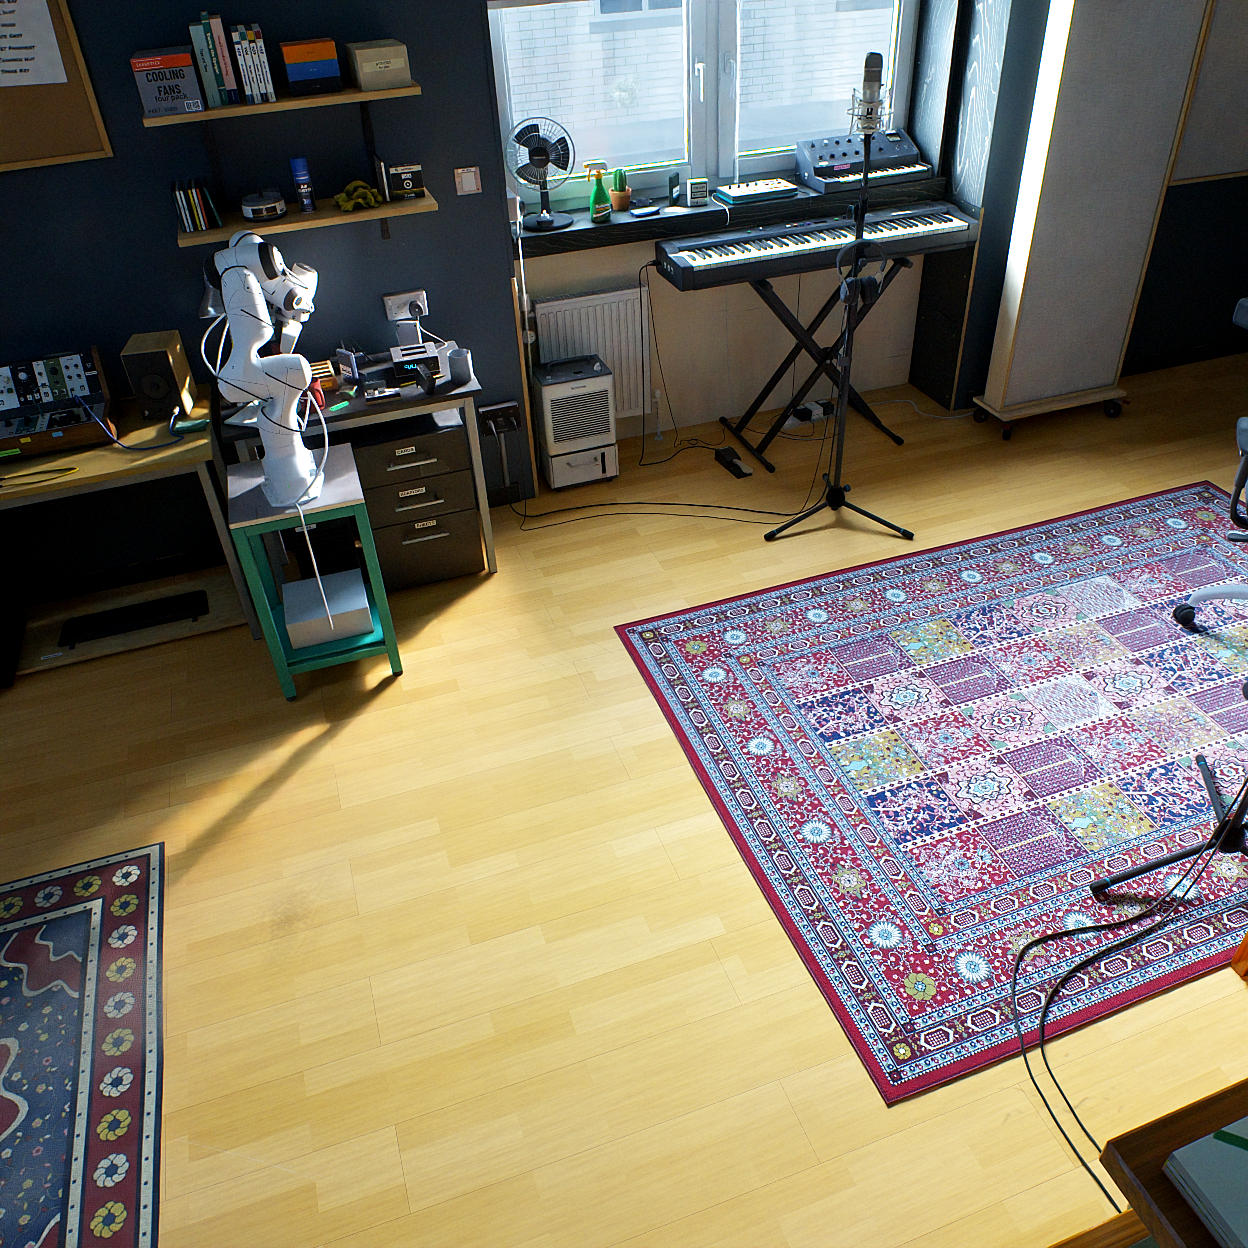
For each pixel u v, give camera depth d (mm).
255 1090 2225
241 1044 2316
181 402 3277
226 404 3354
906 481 4241
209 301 3033
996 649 3328
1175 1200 476
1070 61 3625
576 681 3301
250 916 2605
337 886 2673
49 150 2999
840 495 3942
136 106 3021
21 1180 2074
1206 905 2494
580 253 4106
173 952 2525
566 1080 2217
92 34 2883
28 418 3142
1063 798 2798
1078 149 3843
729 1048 2260
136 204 3169
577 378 4014
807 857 2677
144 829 2862
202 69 2854
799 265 3985
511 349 3862
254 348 2794
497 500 4198
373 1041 2310
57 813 2925
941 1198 1982
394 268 3548
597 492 4278
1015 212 4252
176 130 3092
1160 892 2532
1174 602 3488
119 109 3010
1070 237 4059
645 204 4135
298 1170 2081
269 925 2581
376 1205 2019
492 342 3821
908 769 2914
